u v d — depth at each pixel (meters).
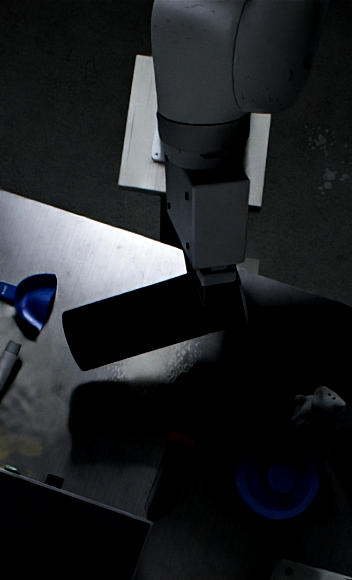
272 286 0.692
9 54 1.665
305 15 0.339
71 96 1.664
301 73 0.365
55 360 0.661
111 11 1.706
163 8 0.360
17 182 1.620
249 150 0.780
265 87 0.364
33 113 1.649
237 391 0.673
